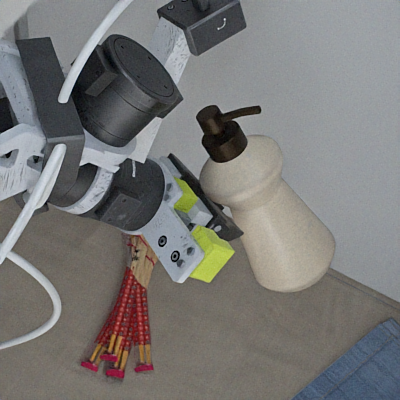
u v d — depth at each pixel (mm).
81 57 470
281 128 845
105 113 507
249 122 864
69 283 950
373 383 905
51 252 970
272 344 928
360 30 699
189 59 838
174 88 532
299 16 722
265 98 824
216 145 624
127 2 480
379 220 874
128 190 567
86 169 544
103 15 854
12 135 457
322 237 683
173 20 551
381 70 720
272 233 659
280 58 772
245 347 924
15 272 953
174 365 906
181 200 588
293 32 740
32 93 482
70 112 474
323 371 910
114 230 993
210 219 604
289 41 750
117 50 507
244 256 987
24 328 916
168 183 588
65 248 975
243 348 923
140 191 576
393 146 782
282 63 776
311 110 803
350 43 715
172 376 899
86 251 975
